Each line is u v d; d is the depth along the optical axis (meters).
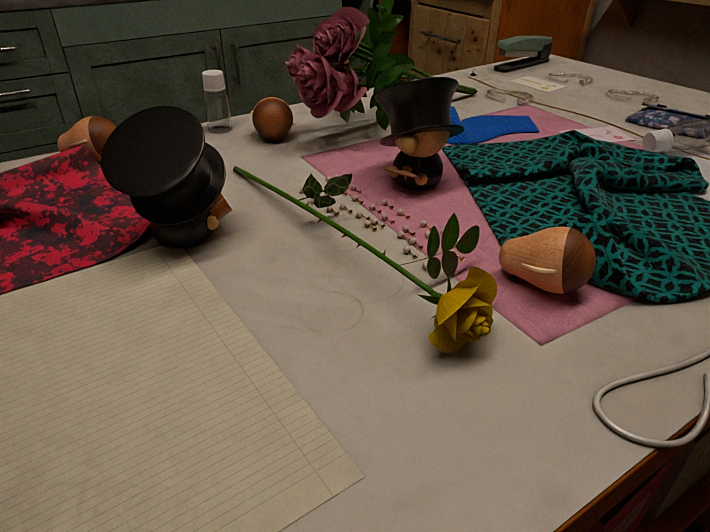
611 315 0.468
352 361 0.422
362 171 0.709
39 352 0.430
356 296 0.490
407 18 2.529
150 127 0.508
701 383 0.404
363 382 0.404
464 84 1.030
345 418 0.376
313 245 0.561
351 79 0.720
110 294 0.492
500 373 0.411
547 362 0.421
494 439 0.362
